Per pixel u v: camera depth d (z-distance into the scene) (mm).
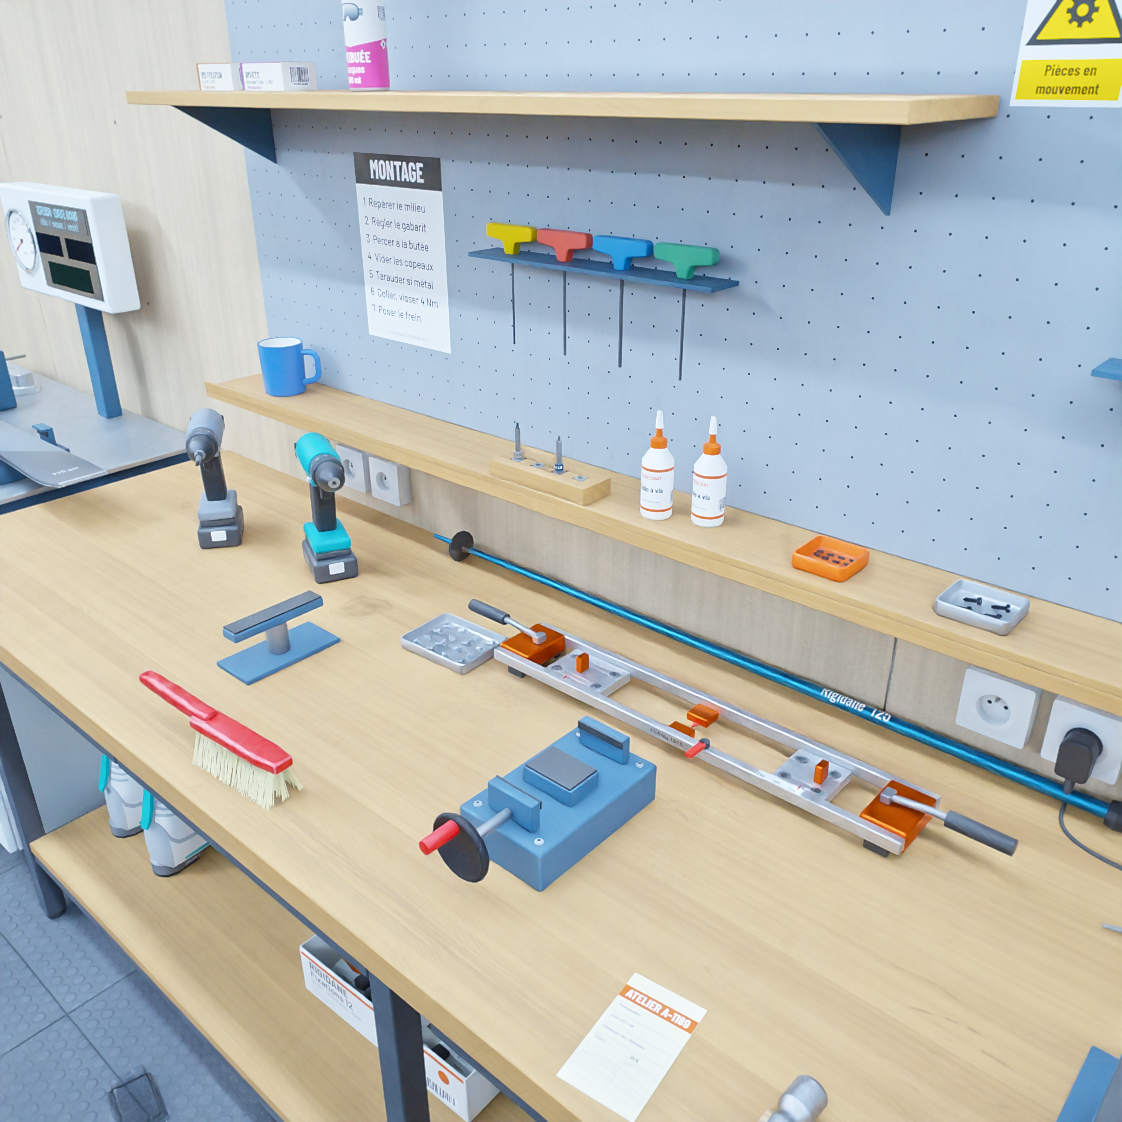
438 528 1838
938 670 1246
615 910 1012
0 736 1982
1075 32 916
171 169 2036
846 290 1146
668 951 964
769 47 1112
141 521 1904
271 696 1364
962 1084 836
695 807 1153
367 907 1017
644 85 1232
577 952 964
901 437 1161
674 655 1454
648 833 1114
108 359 2368
